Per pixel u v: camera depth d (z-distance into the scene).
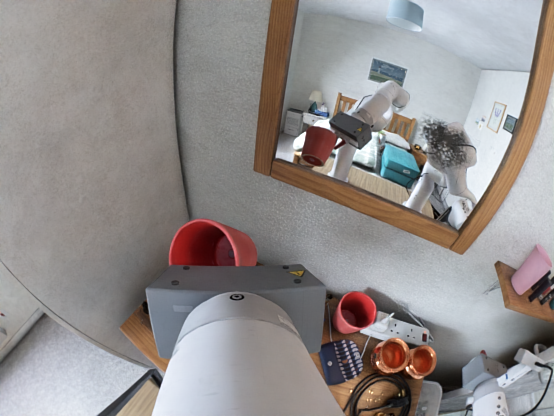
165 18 0.317
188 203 0.715
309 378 0.054
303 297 0.136
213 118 0.469
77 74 0.216
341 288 0.577
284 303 0.133
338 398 0.331
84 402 0.422
